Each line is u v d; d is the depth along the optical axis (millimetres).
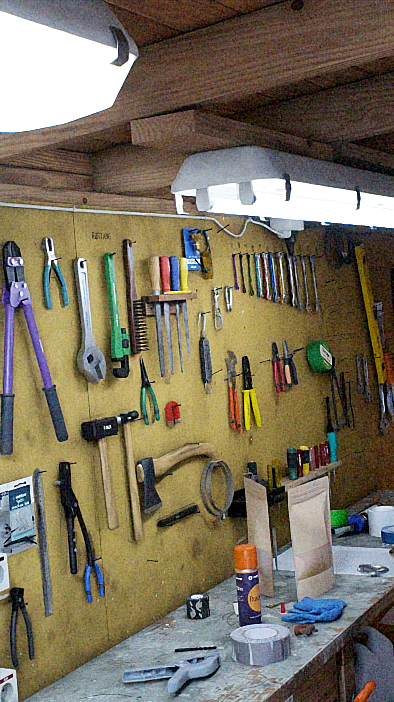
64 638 2279
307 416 3529
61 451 2303
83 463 2374
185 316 2764
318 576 2713
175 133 1776
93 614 2379
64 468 2282
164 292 2640
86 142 2532
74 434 2349
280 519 3297
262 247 3279
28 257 2234
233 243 3101
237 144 1923
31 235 2247
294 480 3255
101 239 2484
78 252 2398
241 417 3090
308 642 2359
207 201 1987
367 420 4048
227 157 1941
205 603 2603
